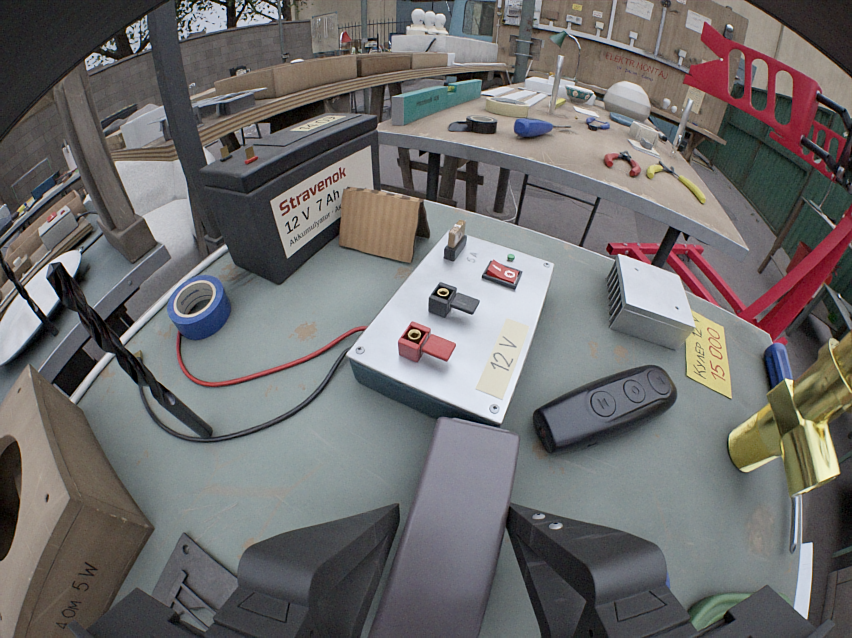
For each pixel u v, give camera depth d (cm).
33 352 15.3
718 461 13.8
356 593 7.5
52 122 183.5
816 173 136.0
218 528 11.1
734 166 323.8
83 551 5.4
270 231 19.7
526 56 110.5
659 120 276.2
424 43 75.7
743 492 12.0
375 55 58.7
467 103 60.3
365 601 7.4
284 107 34.5
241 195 17.0
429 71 61.7
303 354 18.6
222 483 12.7
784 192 201.2
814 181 141.8
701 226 29.6
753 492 11.8
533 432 15.9
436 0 345.2
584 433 13.8
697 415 16.1
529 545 8.5
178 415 11.7
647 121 90.4
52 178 71.9
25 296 12.9
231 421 15.2
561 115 61.8
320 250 25.7
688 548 10.6
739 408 16.2
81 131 13.9
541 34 181.9
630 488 13.4
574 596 6.8
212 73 442.3
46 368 15.2
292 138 19.8
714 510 11.7
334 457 14.5
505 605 9.9
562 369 18.7
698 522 11.4
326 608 6.7
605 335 20.6
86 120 13.9
